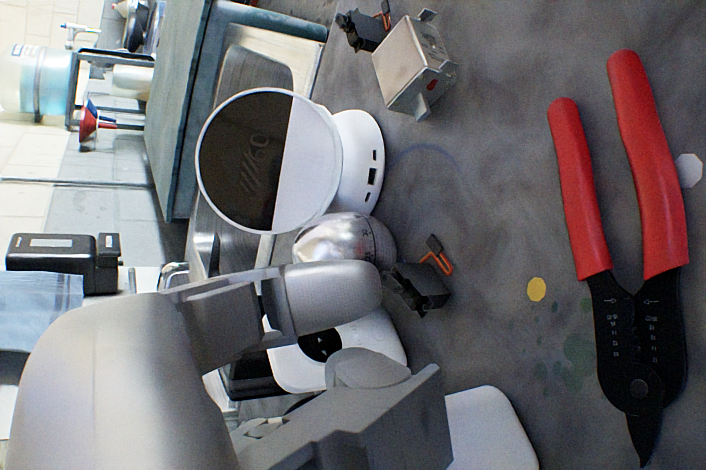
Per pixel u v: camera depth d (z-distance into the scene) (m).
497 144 0.249
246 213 0.335
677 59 0.158
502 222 0.247
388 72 0.291
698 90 0.151
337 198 0.348
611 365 0.177
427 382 0.099
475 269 0.263
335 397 0.099
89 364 0.065
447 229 0.284
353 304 0.146
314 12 2.392
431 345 0.294
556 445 0.208
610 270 0.187
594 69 0.194
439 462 0.100
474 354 0.262
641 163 0.165
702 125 0.151
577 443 0.198
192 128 0.904
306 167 0.328
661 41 0.163
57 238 0.793
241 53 0.793
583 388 0.198
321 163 0.328
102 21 3.054
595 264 0.184
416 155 0.311
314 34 0.925
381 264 0.302
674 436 0.157
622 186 0.185
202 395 0.070
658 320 0.162
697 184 0.154
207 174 0.325
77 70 1.702
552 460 0.209
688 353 0.156
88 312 0.089
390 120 0.337
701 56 0.149
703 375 0.149
